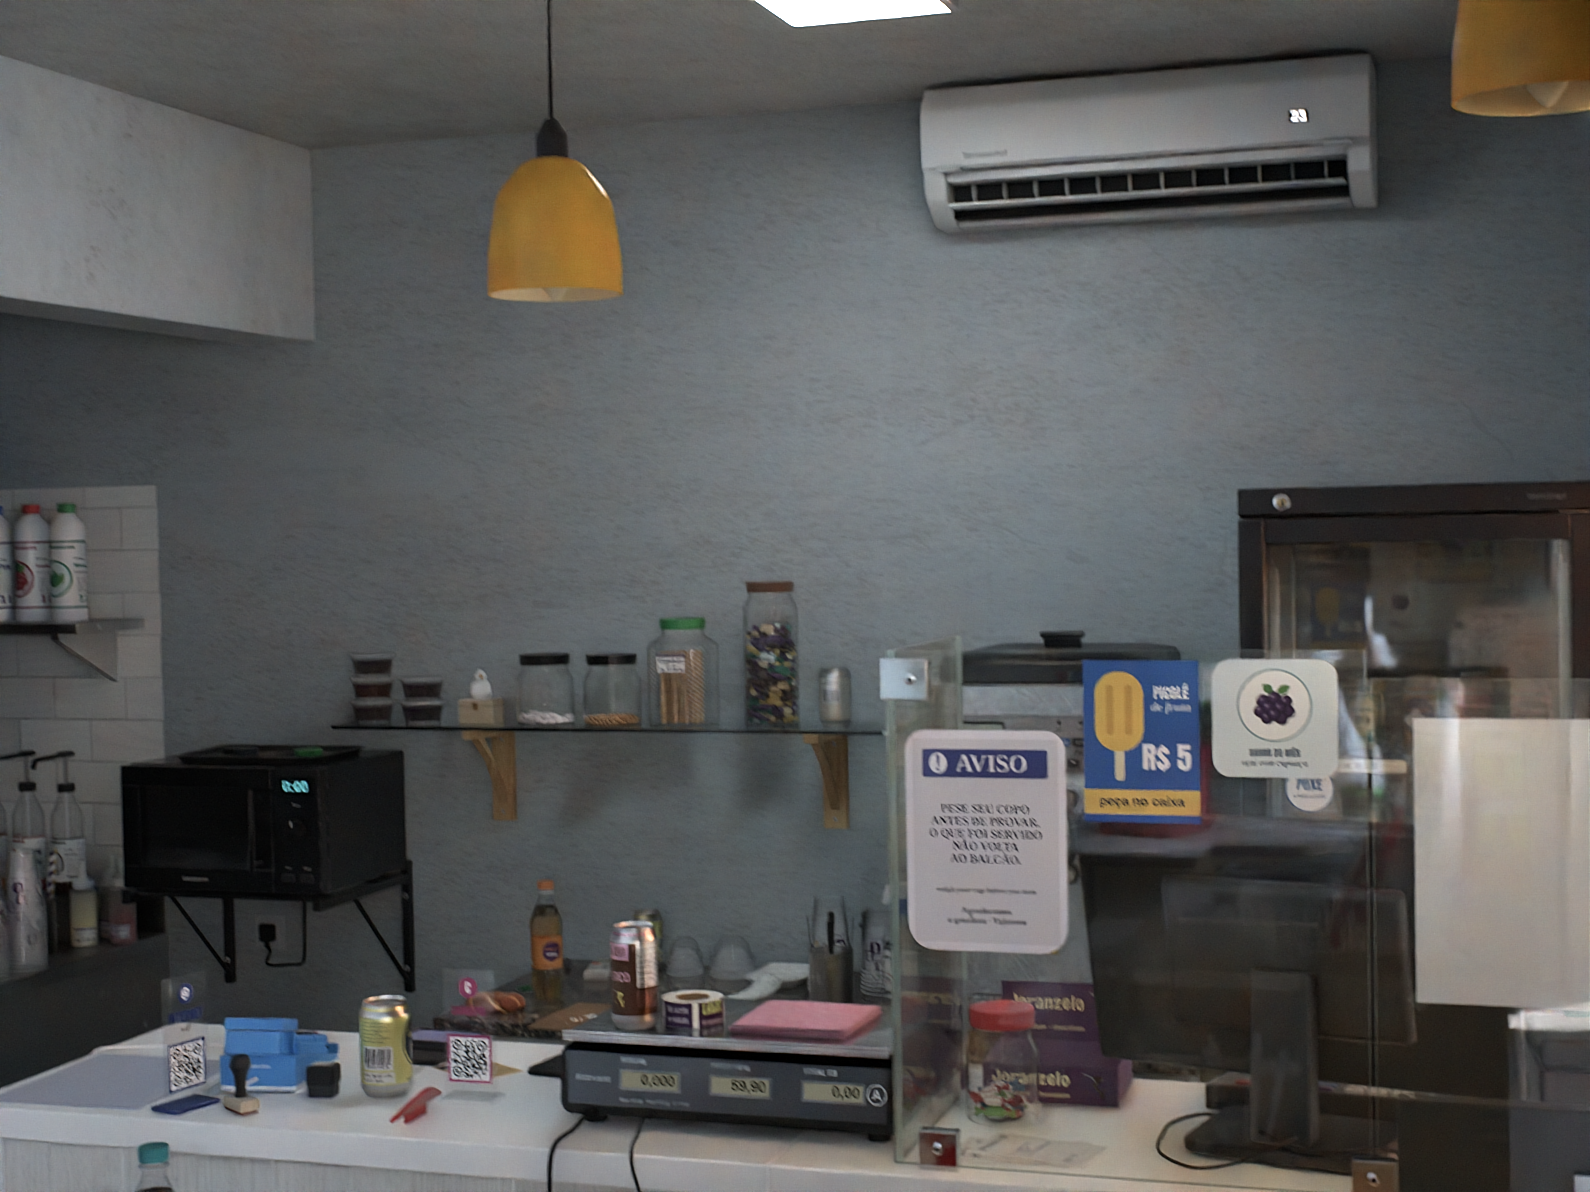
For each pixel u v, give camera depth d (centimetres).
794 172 457.7
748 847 466.4
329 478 494.3
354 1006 497.2
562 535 477.1
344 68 408.5
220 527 503.5
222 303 458.3
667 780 471.6
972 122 424.4
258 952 504.5
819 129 455.7
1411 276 420.2
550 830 480.5
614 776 475.4
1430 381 419.8
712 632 467.1
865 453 455.2
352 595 493.6
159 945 507.6
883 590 455.1
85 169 414.4
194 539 505.7
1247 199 417.7
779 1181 245.2
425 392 486.1
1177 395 434.8
